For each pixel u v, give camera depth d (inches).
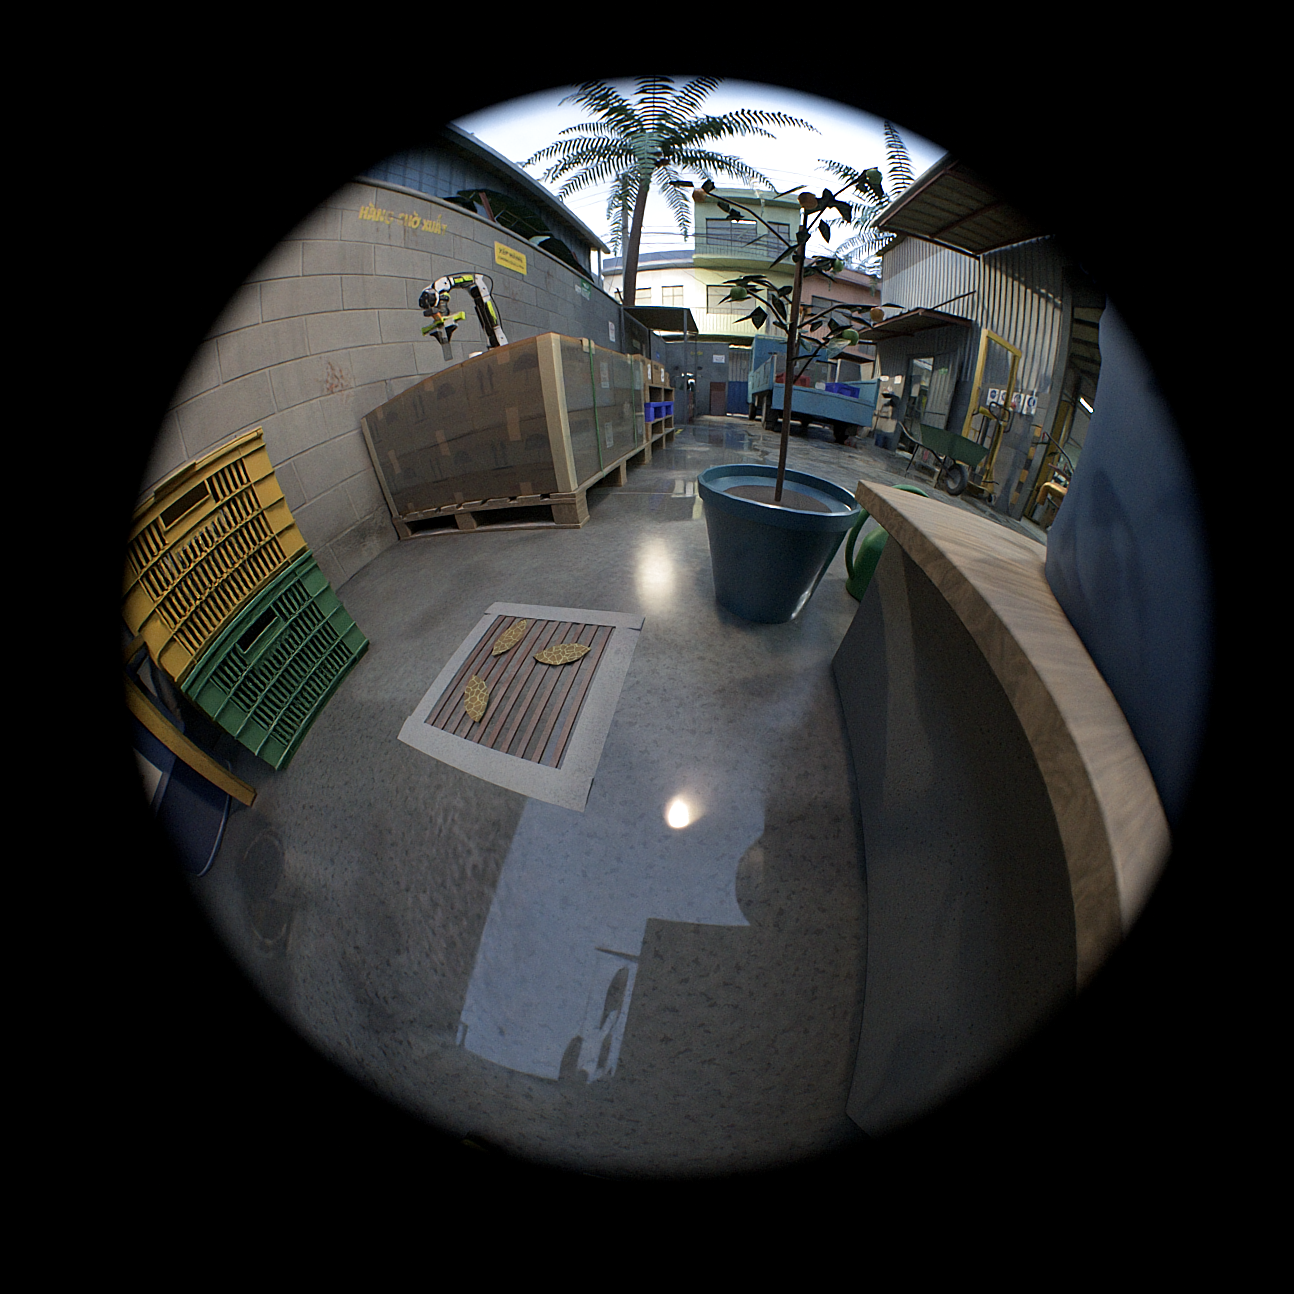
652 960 7.99
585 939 8.55
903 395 145.56
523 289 47.72
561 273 57.86
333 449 23.74
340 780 11.74
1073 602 3.99
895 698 11.71
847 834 11.65
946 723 7.94
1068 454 114.93
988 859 4.07
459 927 7.79
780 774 14.58
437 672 19.74
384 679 18.85
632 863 11.43
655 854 11.78
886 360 152.55
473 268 29.30
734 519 17.67
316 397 16.54
